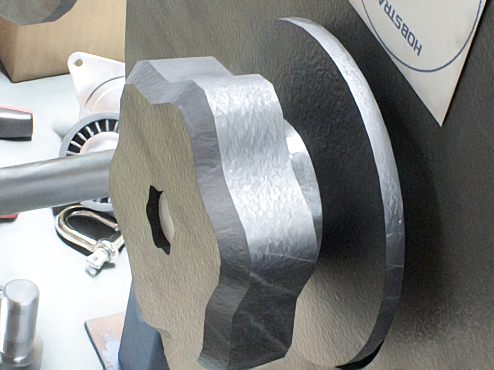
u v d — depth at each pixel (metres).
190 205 0.274
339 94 0.276
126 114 0.297
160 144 0.282
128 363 0.809
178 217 0.280
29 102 0.976
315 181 0.285
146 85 0.288
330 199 0.282
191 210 0.274
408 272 0.287
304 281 0.275
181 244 0.281
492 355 0.265
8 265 0.869
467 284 0.268
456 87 0.261
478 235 0.262
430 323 0.283
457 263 0.270
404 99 0.278
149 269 0.300
